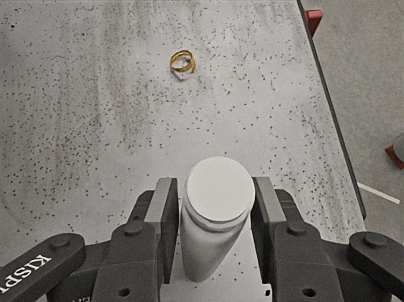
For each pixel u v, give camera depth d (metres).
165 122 0.272
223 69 0.290
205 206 0.112
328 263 0.091
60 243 0.091
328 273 0.072
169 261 0.113
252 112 0.276
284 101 0.279
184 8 0.313
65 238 0.093
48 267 0.084
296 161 0.261
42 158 0.261
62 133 0.268
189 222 0.134
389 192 1.094
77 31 0.303
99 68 0.289
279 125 0.272
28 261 0.086
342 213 0.247
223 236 0.132
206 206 0.112
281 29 0.305
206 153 0.263
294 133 0.269
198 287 0.229
